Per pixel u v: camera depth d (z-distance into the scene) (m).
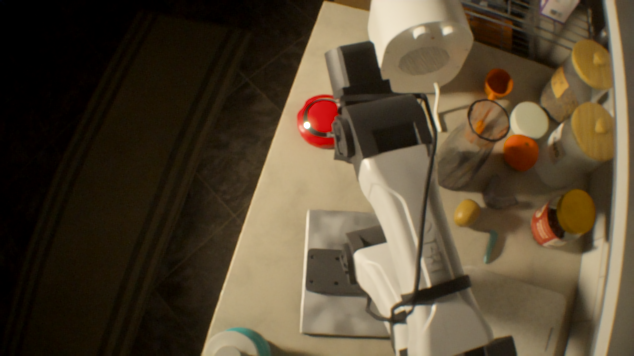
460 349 0.332
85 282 1.631
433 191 0.384
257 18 2.010
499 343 0.329
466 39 0.689
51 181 1.764
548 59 1.220
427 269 0.357
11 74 1.952
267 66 1.926
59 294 1.613
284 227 0.779
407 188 0.383
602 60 0.669
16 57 1.985
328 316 0.722
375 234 0.621
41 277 1.633
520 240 0.768
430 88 0.838
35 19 1.991
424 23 0.645
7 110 1.885
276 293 0.744
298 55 1.943
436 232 0.368
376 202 0.409
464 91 0.862
